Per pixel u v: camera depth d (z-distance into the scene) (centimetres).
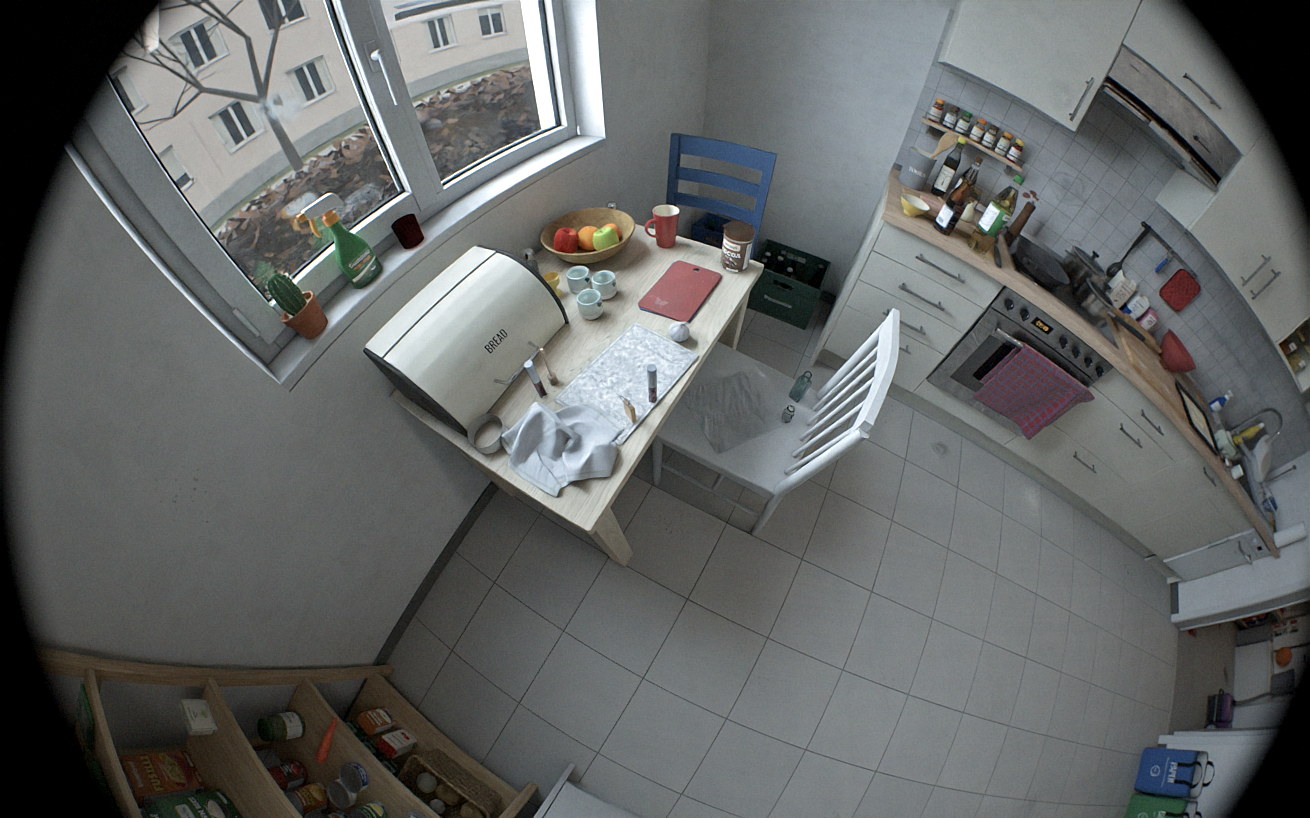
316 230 44.9
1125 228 68.2
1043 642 107.2
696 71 113.4
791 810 86.0
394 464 87.0
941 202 104.7
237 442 42.0
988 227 78.7
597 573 128.0
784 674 111.5
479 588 122.6
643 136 114.0
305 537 63.5
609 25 66.7
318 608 70.9
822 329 189.5
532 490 65.8
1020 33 37.5
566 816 63.5
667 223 93.1
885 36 75.0
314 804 39.8
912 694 104.5
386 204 61.3
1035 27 33.0
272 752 47.5
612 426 71.8
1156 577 111.6
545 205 94.7
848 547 133.7
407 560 104.6
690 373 79.3
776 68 106.6
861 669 111.0
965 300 104.2
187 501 32.7
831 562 131.0
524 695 105.3
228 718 29.9
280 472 53.5
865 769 91.7
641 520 138.2
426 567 115.9
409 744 78.7
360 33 28.7
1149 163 43.5
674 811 87.0
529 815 82.7
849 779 90.3
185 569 32.4
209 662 36.2
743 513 140.3
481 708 101.2
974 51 51.0
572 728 100.8
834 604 123.2
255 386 43.1
